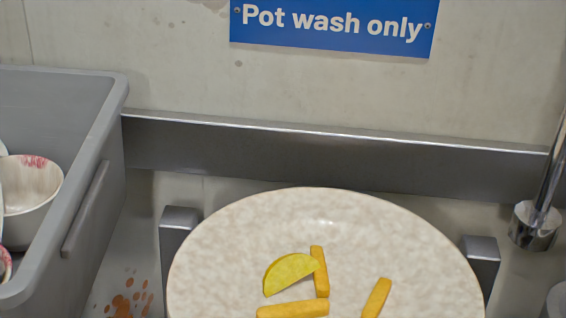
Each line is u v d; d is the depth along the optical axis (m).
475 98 0.702
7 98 0.677
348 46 0.681
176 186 0.808
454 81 0.694
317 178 0.753
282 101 0.728
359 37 0.674
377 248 0.648
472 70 0.685
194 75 0.721
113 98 0.622
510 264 0.824
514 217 0.691
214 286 0.591
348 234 0.662
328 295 0.594
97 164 0.603
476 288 0.594
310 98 0.722
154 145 0.751
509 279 0.838
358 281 0.617
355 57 0.690
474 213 0.786
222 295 0.588
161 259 0.778
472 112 0.712
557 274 0.825
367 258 0.642
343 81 0.707
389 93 0.709
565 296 0.652
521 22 0.651
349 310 0.588
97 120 0.591
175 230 0.750
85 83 0.661
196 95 0.735
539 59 0.671
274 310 0.568
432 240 0.645
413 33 0.666
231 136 0.733
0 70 0.660
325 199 0.689
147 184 0.811
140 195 0.822
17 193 0.684
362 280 0.618
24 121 0.691
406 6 0.651
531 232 0.676
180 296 0.574
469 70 0.685
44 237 0.469
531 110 0.703
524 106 0.702
